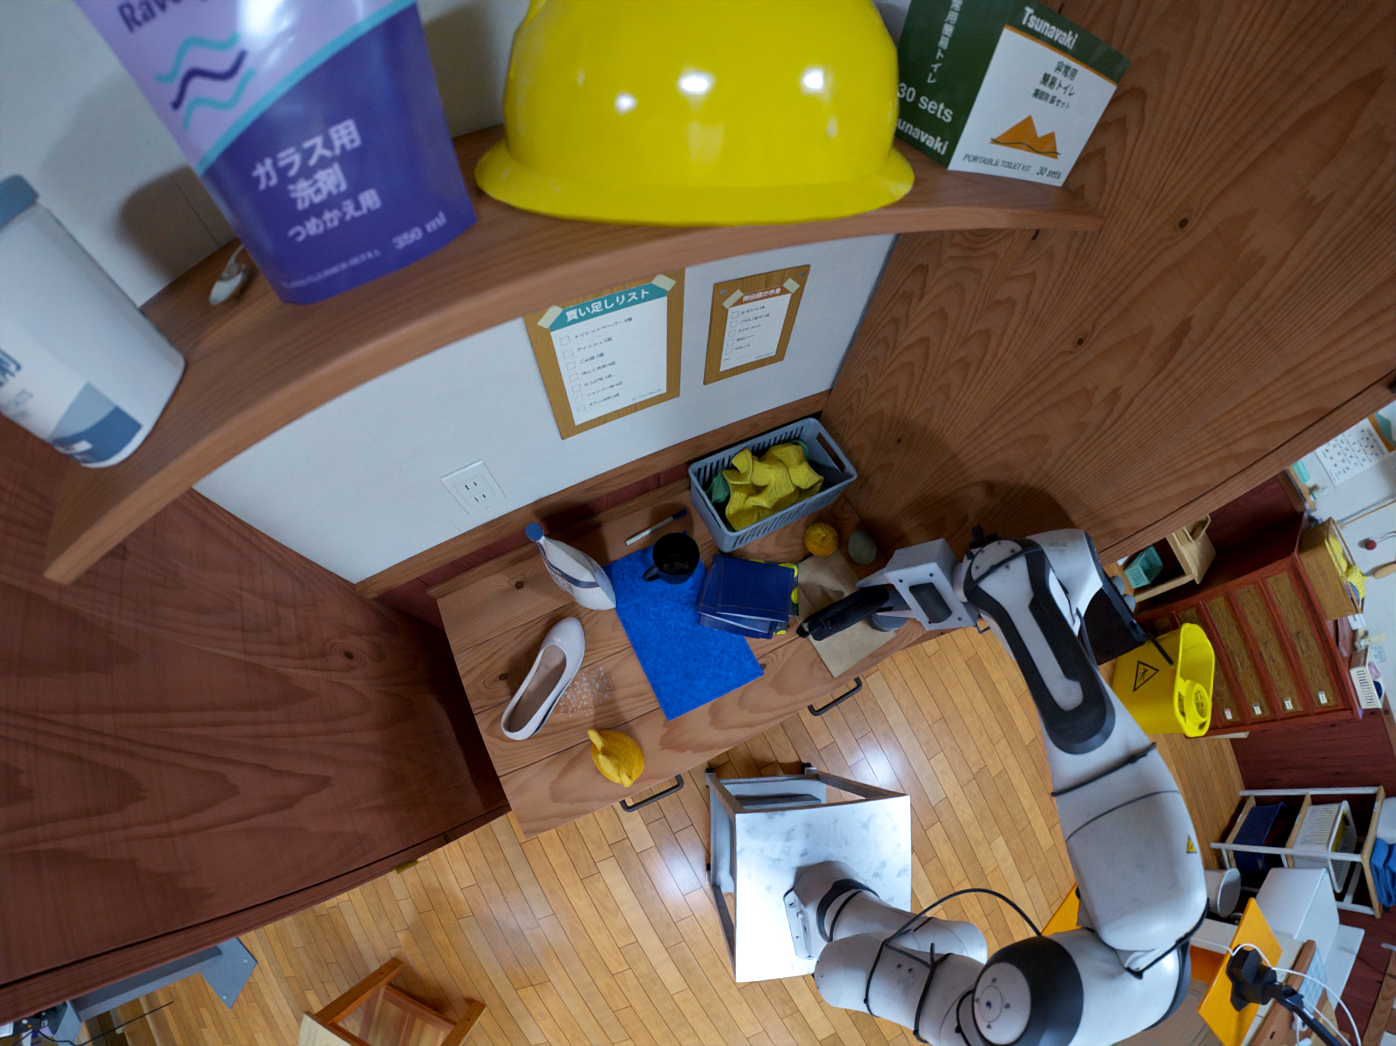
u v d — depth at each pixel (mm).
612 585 903
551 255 175
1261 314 176
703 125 152
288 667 452
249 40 58
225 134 80
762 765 1517
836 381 851
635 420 719
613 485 833
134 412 126
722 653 858
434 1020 964
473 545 780
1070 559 422
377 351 160
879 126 172
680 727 807
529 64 140
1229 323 209
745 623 866
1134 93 169
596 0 111
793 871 759
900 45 204
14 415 78
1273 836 957
